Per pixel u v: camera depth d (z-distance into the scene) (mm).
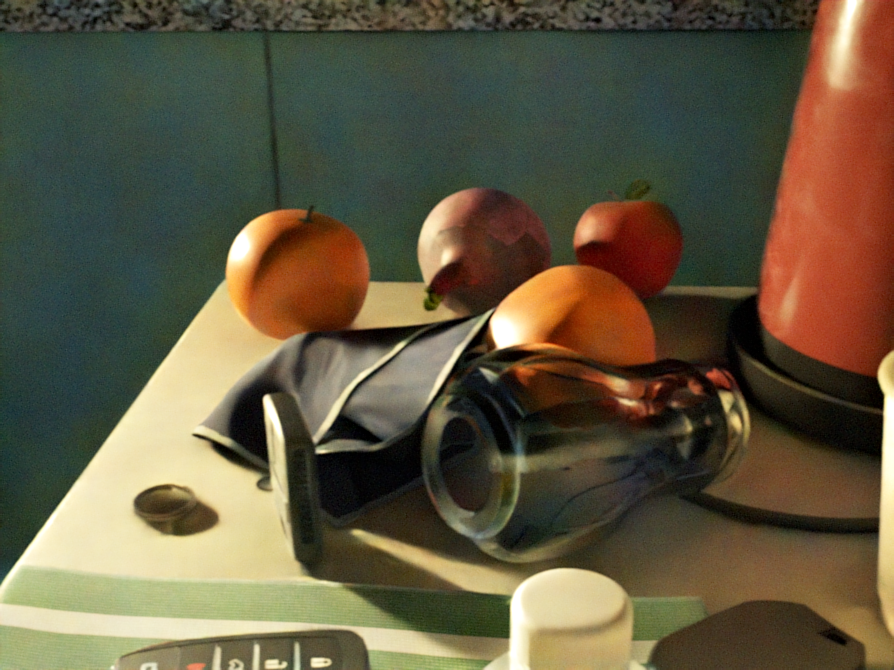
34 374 1085
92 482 501
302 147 979
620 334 500
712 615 380
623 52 926
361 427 532
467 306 638
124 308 1051
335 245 609
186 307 1045
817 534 455
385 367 545
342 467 506
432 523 467
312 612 410
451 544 453
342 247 611
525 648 240
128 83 970
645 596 420
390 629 401
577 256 670
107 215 1017
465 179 978
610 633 235
